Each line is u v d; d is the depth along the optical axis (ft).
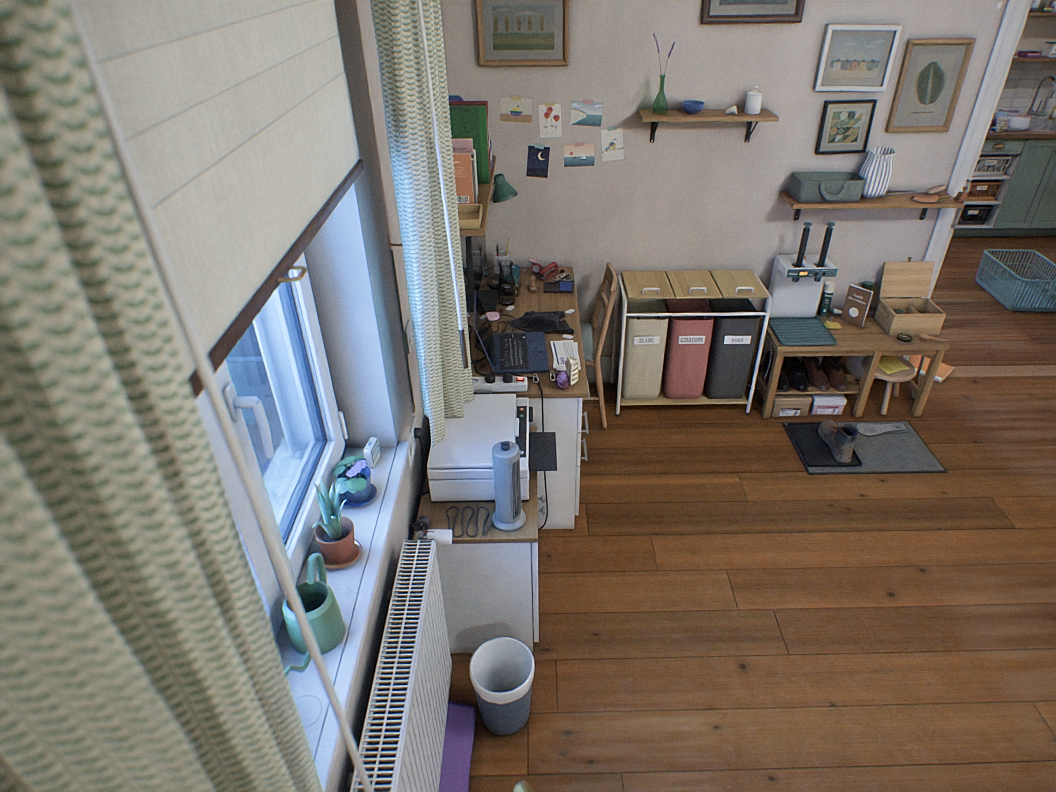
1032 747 7.209
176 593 1.445
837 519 10.057
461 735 7.084
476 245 9.724
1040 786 6.874
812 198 10.628
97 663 1.124
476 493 7.423
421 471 8.026
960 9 9.712
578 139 10.621
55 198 1.181
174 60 2.502
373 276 5.779
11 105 1.091
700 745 7.239
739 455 11.301
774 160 10.872
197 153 2.660
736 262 11.854
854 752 7.173
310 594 4.844
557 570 9.247
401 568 6.111
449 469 7.241
